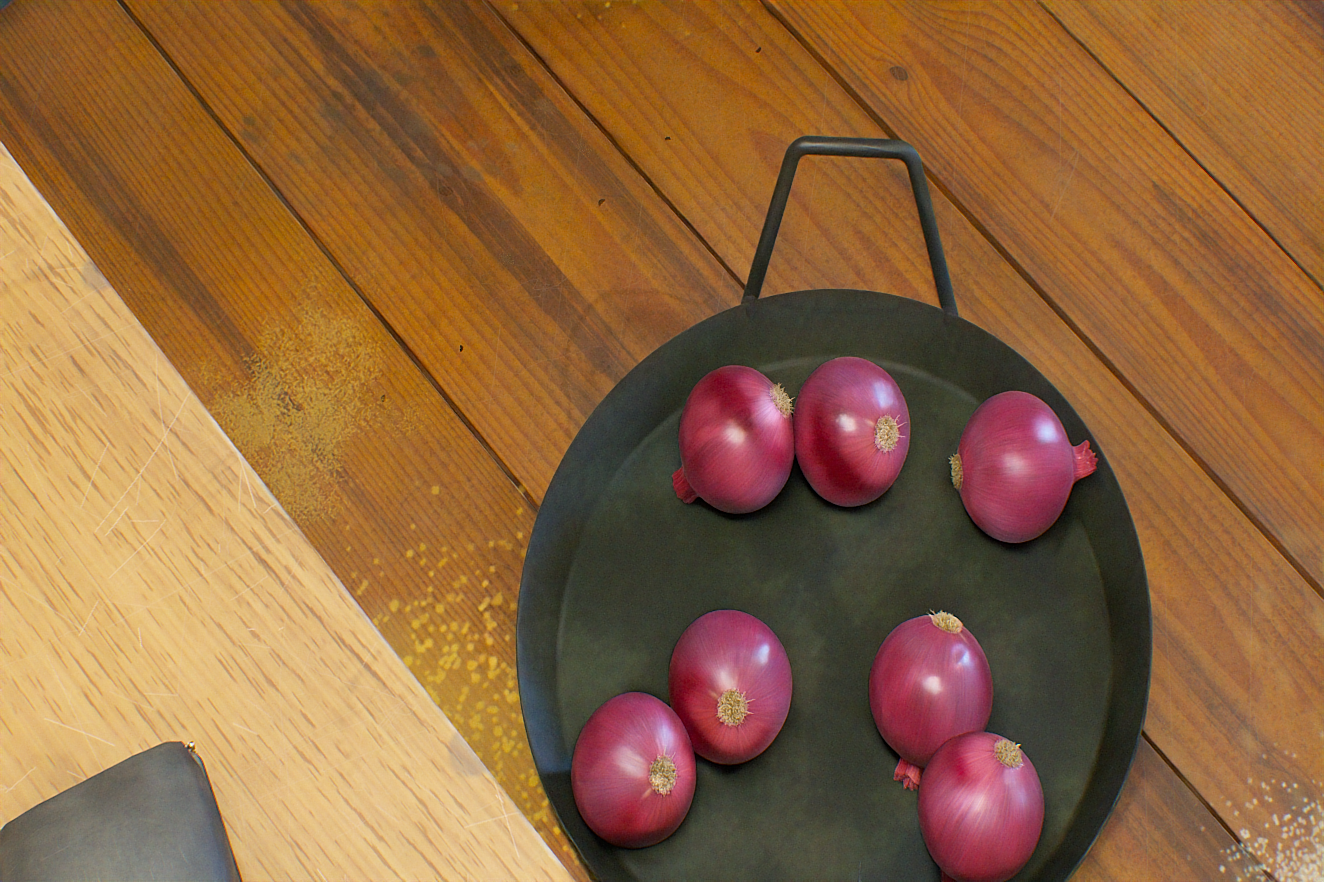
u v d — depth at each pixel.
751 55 2.111
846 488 1.912
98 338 0.970
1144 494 1.950
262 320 2.045
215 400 2.020
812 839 1.863
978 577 1.930
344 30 2.141
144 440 0.953
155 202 2.090
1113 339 1.999
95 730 0.912
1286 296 2.004
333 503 1.983
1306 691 1.885
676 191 2.068
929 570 1.934
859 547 1.944
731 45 2.115
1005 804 1.777
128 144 2.112
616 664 1.920
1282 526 1.934
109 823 0.857
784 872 1.855
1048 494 1.885
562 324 2.029
